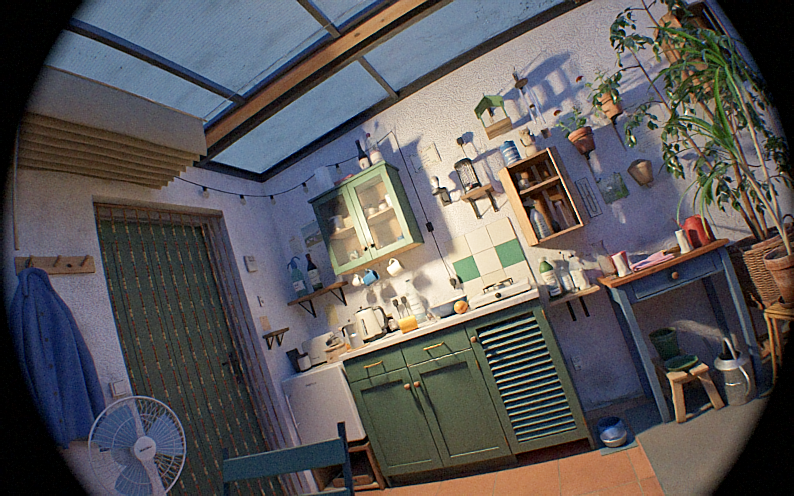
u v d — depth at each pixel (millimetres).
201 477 1715
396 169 2443
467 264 2293
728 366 1383
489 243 2243
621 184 1969
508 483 1623
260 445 2143
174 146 1616
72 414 1112
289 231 2837
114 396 1340
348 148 2647
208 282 2299
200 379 1969
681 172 1802
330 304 2683
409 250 2455
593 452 1587
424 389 1909
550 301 1969
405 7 1662
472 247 2283
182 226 2095
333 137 2687
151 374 1720
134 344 1701
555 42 2112
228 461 908
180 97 1744
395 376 1973
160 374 1628
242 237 2496
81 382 1176
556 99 2113
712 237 1525
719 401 1405
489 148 2262
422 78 2409
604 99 1885
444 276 2359
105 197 1683
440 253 2365
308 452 830
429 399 1905
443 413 1875
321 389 2141
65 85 1134
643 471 1288
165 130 1570
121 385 1383
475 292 2271
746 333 1413
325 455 810
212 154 2260
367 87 2303
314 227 2741
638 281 1612
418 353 1925
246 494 1900
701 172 1405
